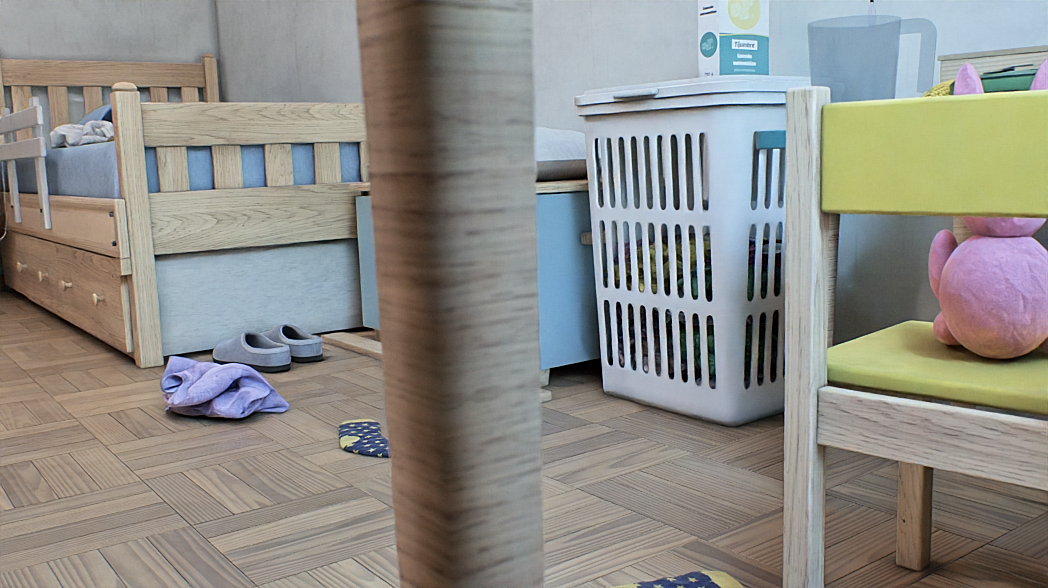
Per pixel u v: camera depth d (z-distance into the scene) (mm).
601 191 2006
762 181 1594
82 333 2822
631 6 2185
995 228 838
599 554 1147
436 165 266
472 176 274
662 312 1727
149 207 2271
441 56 263
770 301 1653
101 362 2387
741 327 1617
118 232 2234
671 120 1631
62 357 2469
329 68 3459
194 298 2412
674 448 1544
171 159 2309
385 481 1434
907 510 1066
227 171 2395
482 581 293
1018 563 1077
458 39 266
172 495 1402
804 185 832
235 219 2413
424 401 286
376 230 295
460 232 274
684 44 2069
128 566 1156
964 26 1568
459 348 278
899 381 825
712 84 1531
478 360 283
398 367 296
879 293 1755
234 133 2390
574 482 1401
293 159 2525
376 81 283
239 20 4102
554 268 1950
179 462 1558
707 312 1637
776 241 1750
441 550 290
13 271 3631
